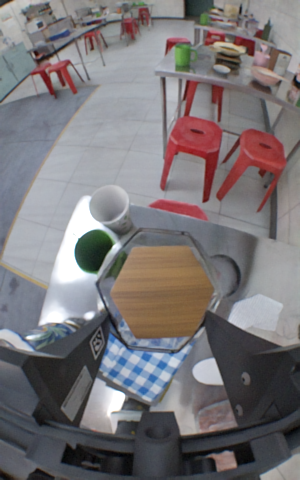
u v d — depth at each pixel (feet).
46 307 1.323
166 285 0.296
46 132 5.356
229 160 4.320
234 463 0.472
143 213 1.449
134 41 7.661
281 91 1.839
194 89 3.824
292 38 1.812
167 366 1.071
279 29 2.231
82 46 8.501
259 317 1.125
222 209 3.985
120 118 5.088
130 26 6.843
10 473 1.979
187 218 1.406
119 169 4.513
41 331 0.894
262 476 0.749
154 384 1.043
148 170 4.421
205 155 2.814
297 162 2.744
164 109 2.956
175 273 0.300
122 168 4.512
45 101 6.122
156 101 5.207
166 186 4.256
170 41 4.480
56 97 6.078
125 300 0.293
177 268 0.302
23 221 4.430
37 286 3.914
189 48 1.778
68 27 7.603
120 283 0.299
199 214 2.444
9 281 4.017
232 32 2.995
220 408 0.935
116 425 0.993
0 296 3.933
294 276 1.200
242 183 4.117
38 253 4.133
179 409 1.029
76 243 1.089
